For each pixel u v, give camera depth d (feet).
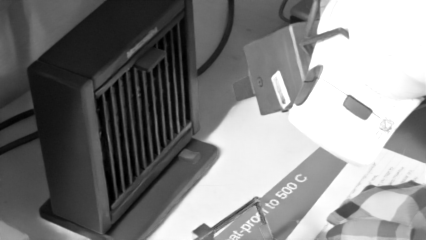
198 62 3.760
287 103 2.632
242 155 3.379
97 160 2.852
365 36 2.280
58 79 2.713
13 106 3.606
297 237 3.085
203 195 3.247
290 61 2.572
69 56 2.783
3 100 3.696
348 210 3.101
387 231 2.912
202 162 3.276
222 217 3.172
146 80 3.211
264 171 3.319
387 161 3.320
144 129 3.065
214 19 3.959
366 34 2.276
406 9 2.108
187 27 3.067
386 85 2.317
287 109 2.751
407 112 2.402
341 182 3.255
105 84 2.773
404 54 2.162
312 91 2.354
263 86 2.737
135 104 2.963
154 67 3.001
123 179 3.018
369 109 2.372
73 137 2.817
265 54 2.686
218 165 3.347
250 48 2.758
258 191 3.252
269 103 2.726
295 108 2.392
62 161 2.907
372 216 3.076
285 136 3.442
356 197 3.137
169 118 3.152
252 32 3.888
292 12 3.714
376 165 3.307
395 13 2.144
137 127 3.017
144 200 3.153
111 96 2.822
